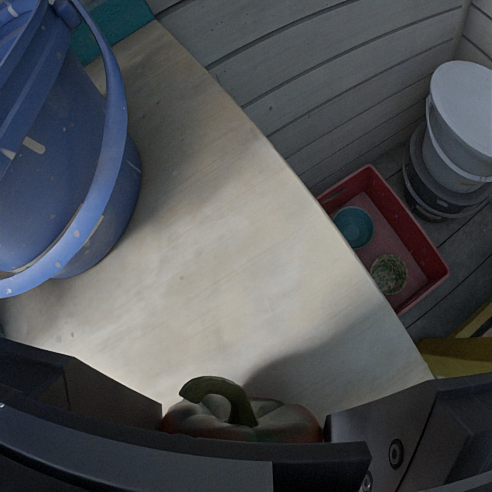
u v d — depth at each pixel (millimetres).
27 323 231
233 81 468
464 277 899
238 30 383
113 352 206
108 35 281
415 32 533
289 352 181
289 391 175
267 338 186
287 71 502
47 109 122
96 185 159
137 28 293
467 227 933
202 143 230
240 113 229
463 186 683
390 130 911
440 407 51
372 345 170
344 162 941
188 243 212
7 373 51
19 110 99
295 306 187
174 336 199
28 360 56
